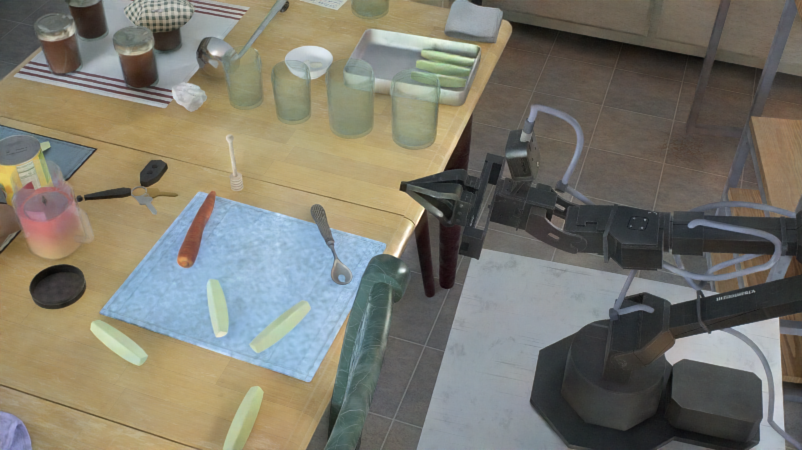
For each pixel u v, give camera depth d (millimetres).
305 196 1532
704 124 2903
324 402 1249
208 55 1713
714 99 3046
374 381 991
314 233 1463
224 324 1304
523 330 1353
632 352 1134
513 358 1315
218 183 1553
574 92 3065
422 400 2162
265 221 1481
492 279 1426
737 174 2307
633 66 3180
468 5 1930
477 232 1044
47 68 1790
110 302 1352
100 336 1301
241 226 1472
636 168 2784
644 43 3127
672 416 1218
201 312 1341
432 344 2283
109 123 1669
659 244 1024
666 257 2513
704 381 1223
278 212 1503
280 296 1365
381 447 2068
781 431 1221
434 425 1232
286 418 1215
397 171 1582
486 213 2631
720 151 2848
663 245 1044
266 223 1478
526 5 3159
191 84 1693
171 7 1762
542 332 1351
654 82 3112
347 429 940
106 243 1447
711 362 1315
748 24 2941
